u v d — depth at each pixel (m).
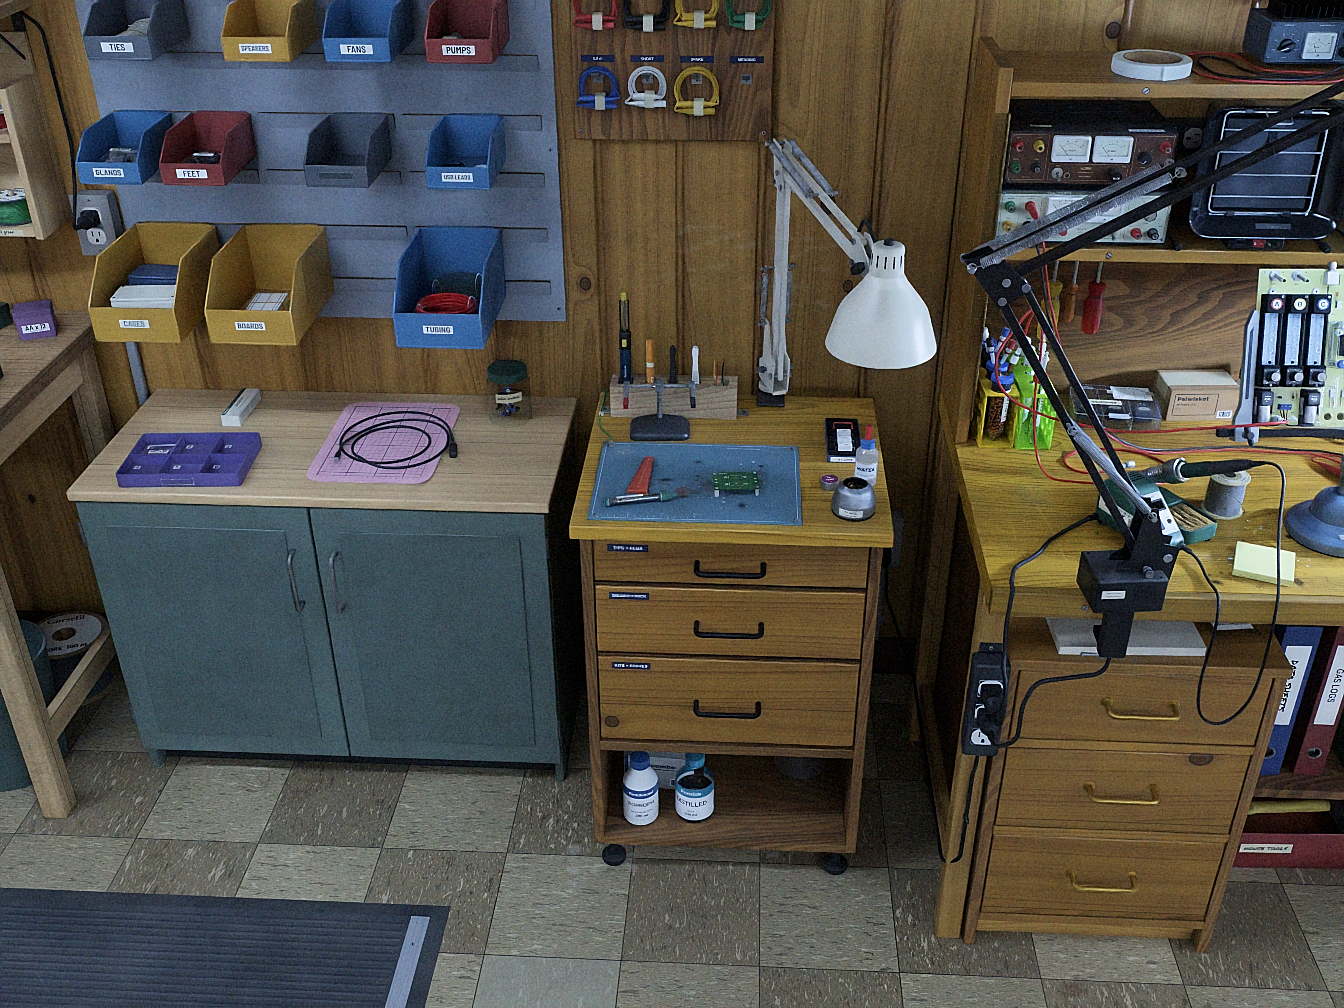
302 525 2.277
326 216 2.395
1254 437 1.846
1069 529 1.914
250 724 2.513
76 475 2.726
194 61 2.261
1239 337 2.224
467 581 2.314
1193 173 2.280
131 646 2.436
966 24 2.175
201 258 2.346
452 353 2.535
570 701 2.638
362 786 2.564
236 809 2.512
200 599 2.367
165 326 2.255
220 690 2.474
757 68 2.214
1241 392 1.846
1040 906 2.178
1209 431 2.177
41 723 2.392
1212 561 1.849
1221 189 1.922
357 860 2.400
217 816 2.497
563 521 2.466
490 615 2.349
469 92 2.266
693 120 2.265
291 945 2.232
